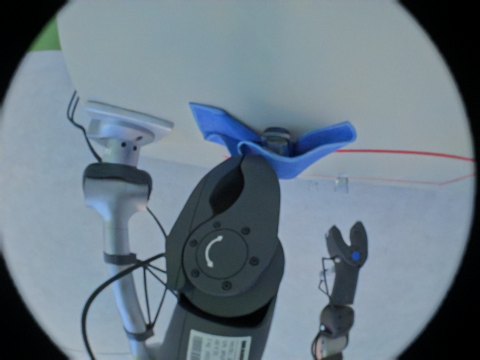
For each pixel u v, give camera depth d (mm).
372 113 79
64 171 511
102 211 150
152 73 81
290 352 566
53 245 384
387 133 93
